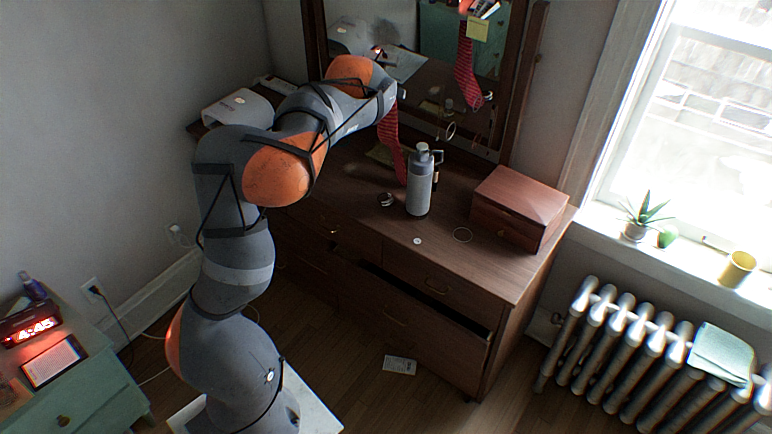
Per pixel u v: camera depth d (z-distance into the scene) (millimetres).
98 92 1708
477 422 2086
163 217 2177
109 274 2073
